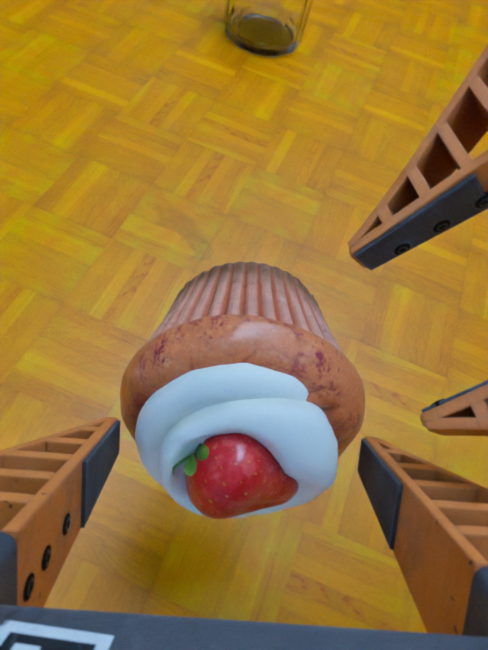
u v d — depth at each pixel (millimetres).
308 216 373
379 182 406
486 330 342
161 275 324
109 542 238
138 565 235
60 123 383
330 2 551
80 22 457
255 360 129
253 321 131
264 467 129
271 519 255
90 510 125
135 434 141
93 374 281
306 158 407
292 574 243
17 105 386
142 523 245
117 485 252
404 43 530
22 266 311
